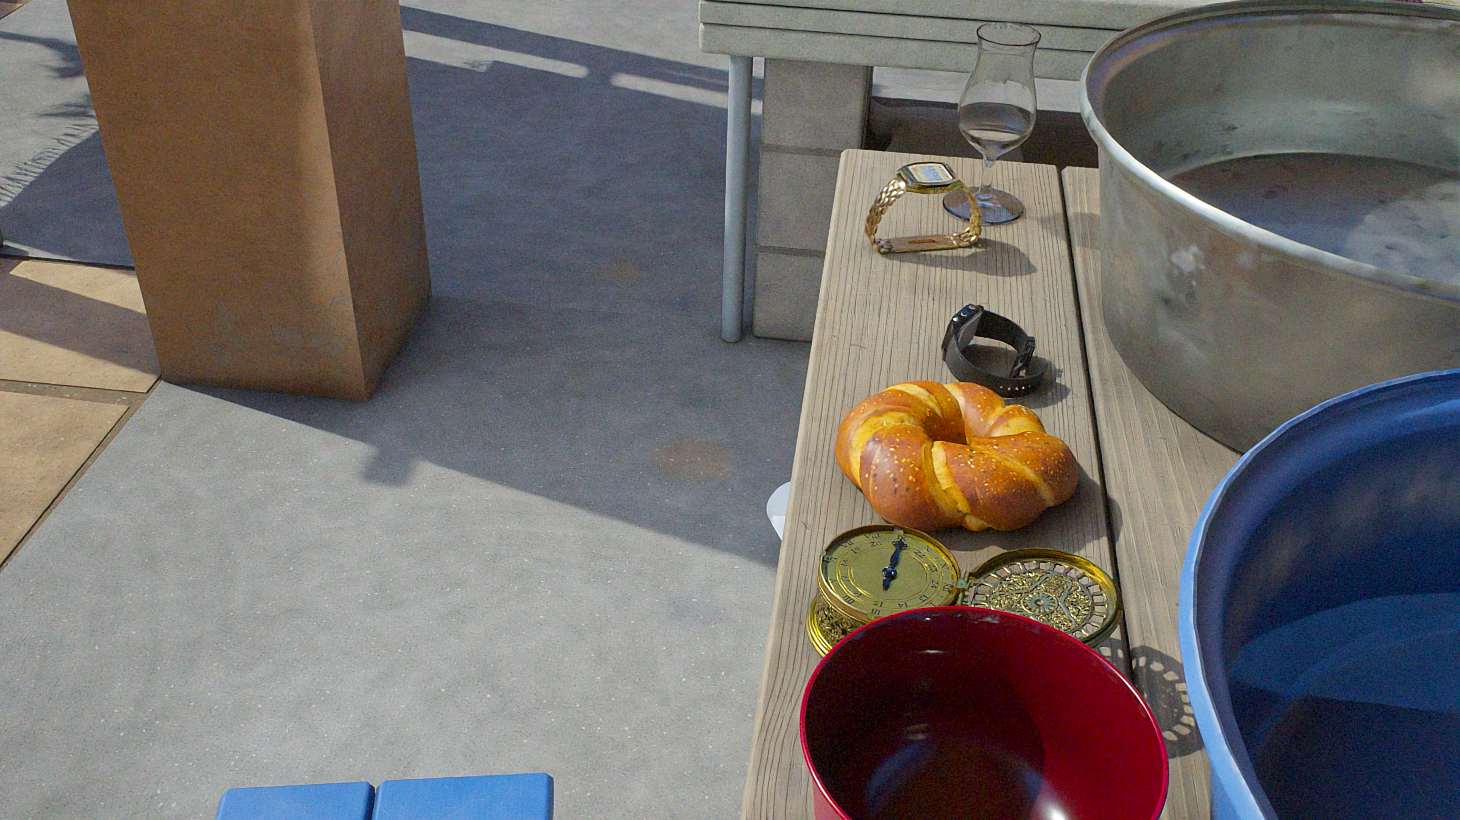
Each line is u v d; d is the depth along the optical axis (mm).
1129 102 833
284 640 1594
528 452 1894
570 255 2338
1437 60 881
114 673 1546
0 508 1767
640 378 2048
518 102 2843
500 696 1535
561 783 1441
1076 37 1752
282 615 1626
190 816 1395
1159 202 688
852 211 936
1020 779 523
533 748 1477
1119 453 724
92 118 2706
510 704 1526
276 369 1963
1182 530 675
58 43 3003
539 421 1952
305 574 1684
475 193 2510
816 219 2017
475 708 1520
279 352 1945
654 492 1832
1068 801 510
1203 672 403
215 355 1962
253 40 1685
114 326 2116
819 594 596
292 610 1633
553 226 2419
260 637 1597
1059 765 516
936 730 532
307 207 1807
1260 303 660
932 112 2505
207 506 1781
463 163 2607
